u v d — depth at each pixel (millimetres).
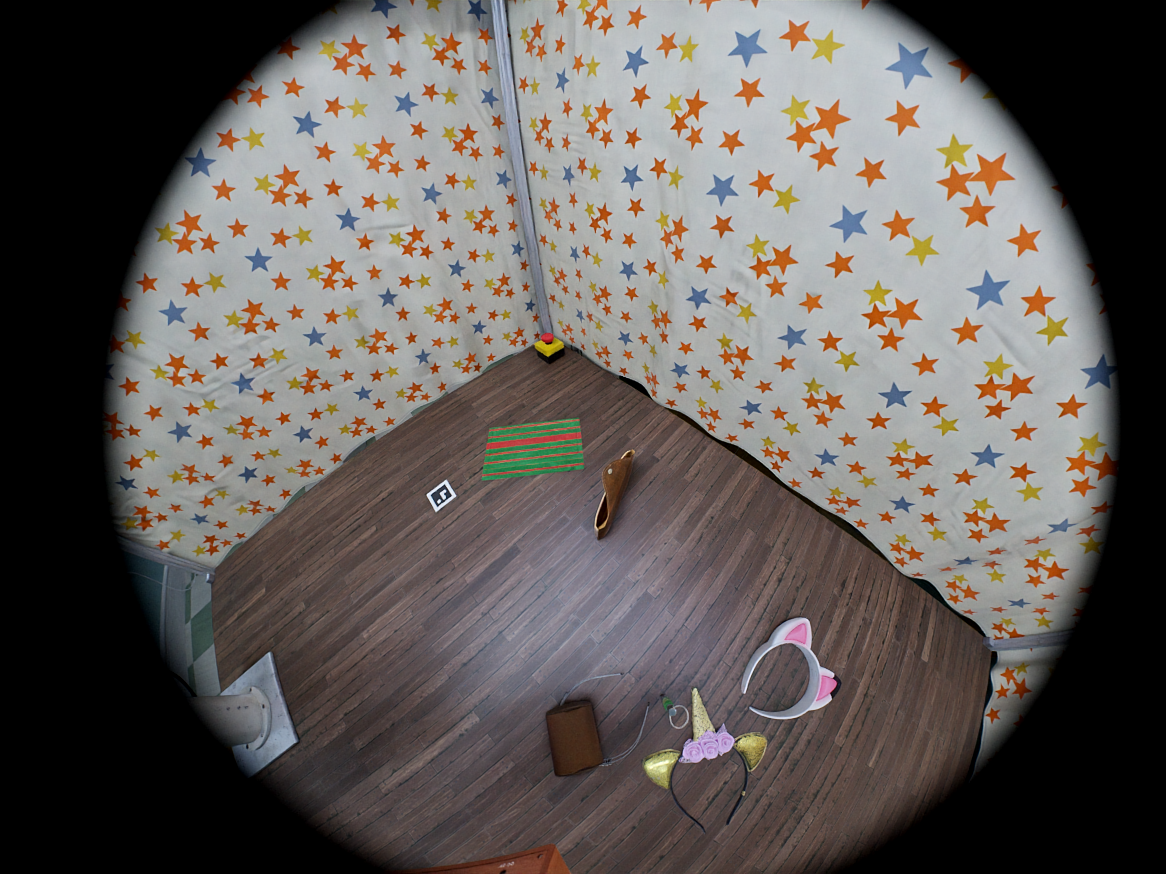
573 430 648
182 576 707
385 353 550
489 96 358
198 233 165
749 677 317
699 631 383
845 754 226
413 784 207
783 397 459
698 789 229
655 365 640
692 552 469
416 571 430
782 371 427
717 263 387
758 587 423
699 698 312
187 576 735
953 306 191
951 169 126
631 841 182
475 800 208
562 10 213
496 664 346
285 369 386
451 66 277
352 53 168
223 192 165
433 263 513
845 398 364
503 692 319
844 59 120
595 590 429
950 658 276
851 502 453
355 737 232
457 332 656
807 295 320
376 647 334
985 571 272
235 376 303
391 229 409
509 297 716
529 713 303
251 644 273
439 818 180
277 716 206
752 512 516
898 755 199
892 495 379
